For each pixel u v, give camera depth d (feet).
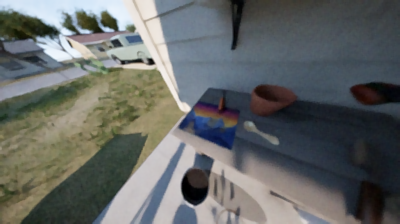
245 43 1.386
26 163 4.119
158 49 2.318
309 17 0.951
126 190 2.816
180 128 1.455
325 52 1.085
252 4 1.067
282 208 2.130
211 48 1.678
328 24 0.944
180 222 2.185
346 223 0.623
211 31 1.459
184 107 4.422
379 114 1.175
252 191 2.413
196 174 2.538
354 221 0.625
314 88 1.407
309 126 1.185
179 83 3.051
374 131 1.032
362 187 0.694
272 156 0.986
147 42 2.203
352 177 0.784
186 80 2.766
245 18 1.176
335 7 0.849
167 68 2.738
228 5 1.115
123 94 8.395
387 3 0.738
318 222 1.599
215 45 1.608
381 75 1.033
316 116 1.282
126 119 5.245
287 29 1.096
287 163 0.921
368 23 0.845
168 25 1.720
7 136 5.787
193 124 1.480
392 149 0.889
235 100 1.808
